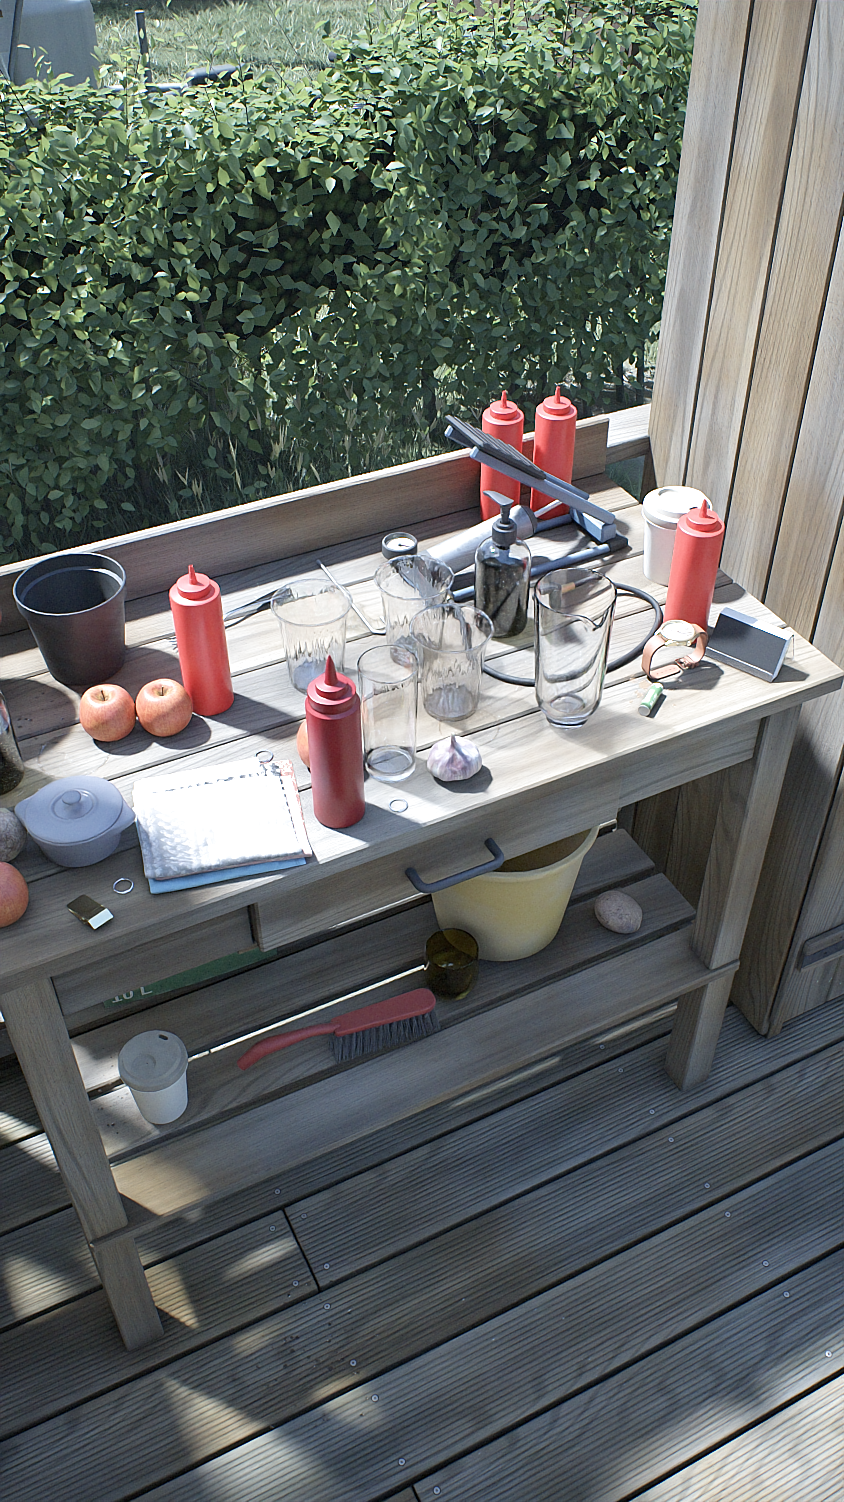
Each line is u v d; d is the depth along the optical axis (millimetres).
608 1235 1927
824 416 1573
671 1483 1665
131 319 3687
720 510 1824
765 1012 2135
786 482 1678
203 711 1493
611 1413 1732
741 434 1733
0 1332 1826
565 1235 1928
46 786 1333
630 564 1736
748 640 1550
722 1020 2020
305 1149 1679
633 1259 1898
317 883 1362
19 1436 1709
